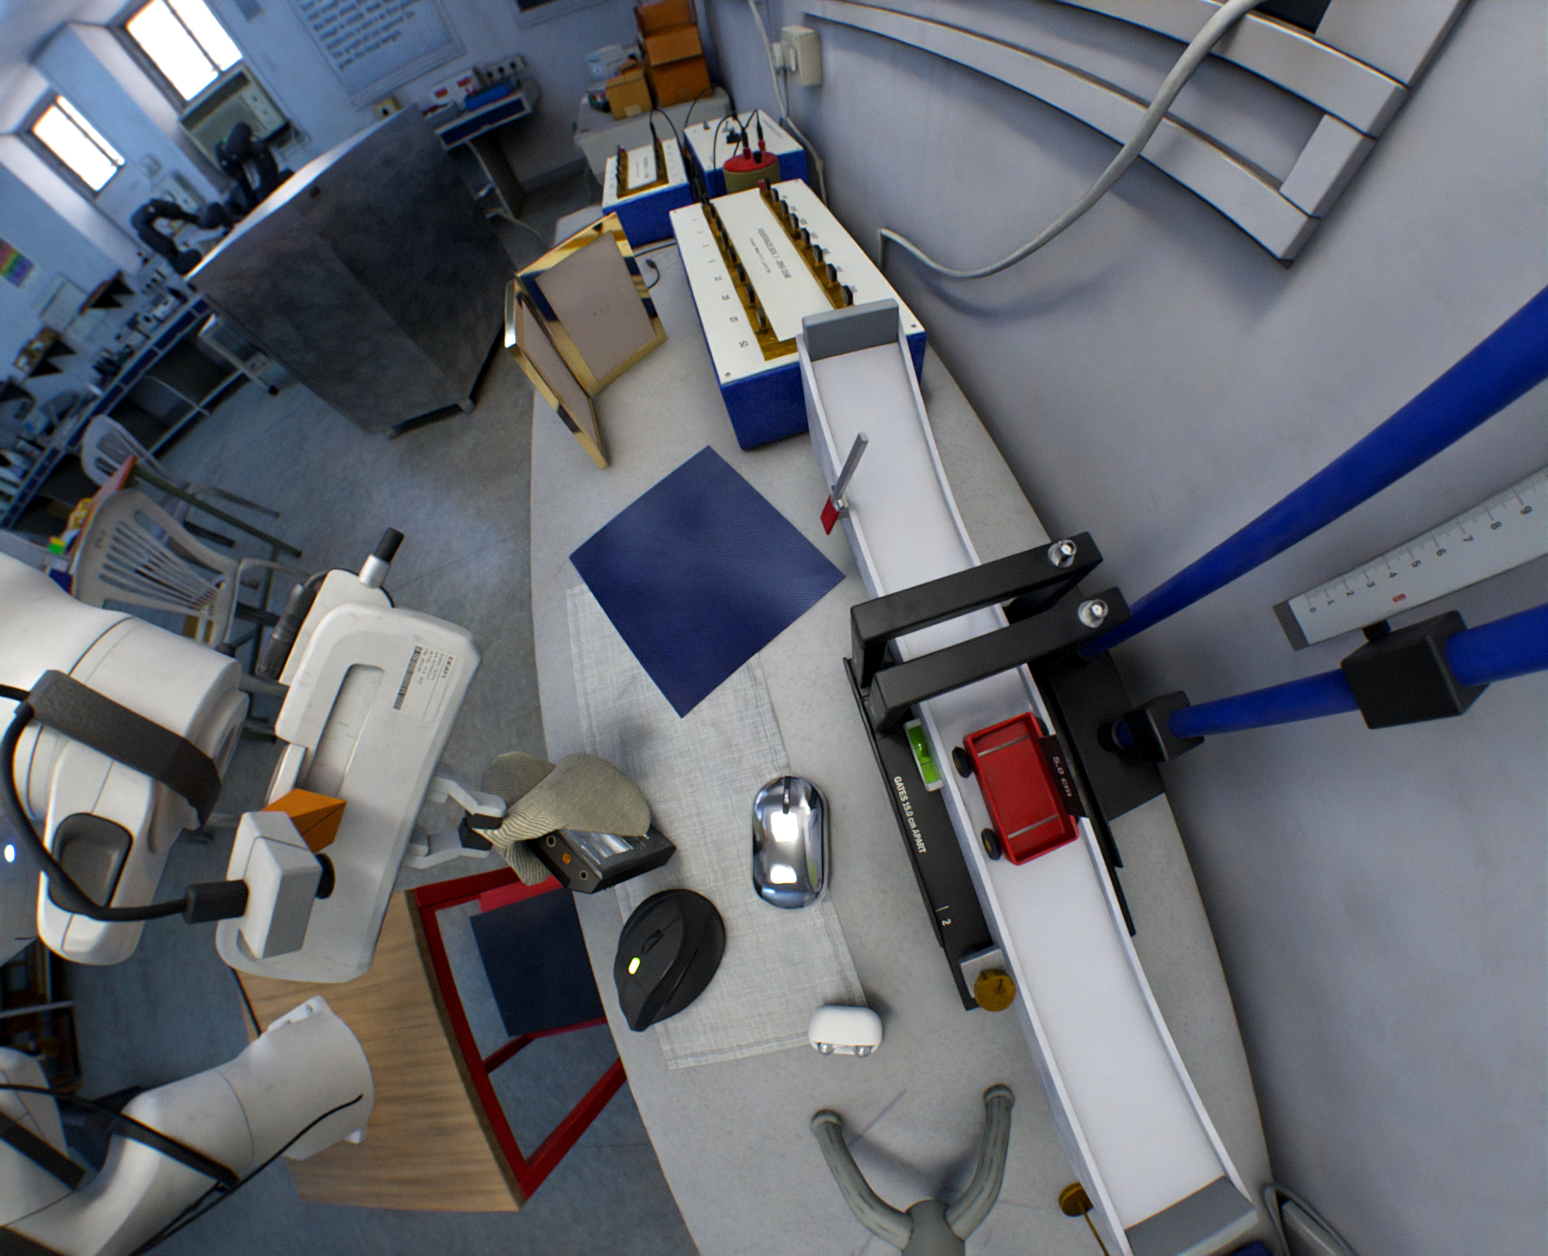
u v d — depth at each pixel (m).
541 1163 0.300
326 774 0.138
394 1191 0.232
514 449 1.449
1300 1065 0.191
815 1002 0.287
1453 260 0.072
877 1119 0.252
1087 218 0.226
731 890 0.320
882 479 0.334
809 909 0.304
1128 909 0.280
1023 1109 0.246
